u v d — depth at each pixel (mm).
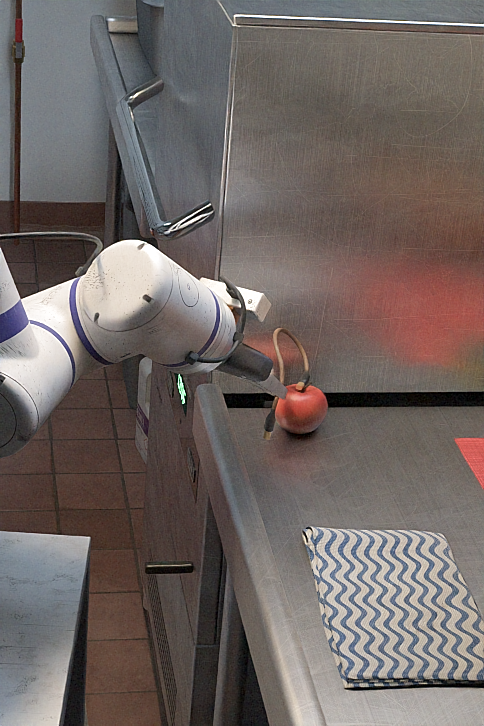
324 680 1404
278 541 1617
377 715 1364
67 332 1509
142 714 2642
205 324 1543
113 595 2962
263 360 1651
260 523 1576
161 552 2457
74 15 4355
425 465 1795
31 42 4371
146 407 3385
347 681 1404
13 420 1400
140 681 2725
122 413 3662
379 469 1777
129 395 3672
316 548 1584
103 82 3233
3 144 4499
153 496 2569
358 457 1800
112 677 2729
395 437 1853
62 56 4405
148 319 1474
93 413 3649
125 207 3602
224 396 1944
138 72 3309
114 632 2852
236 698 1997
